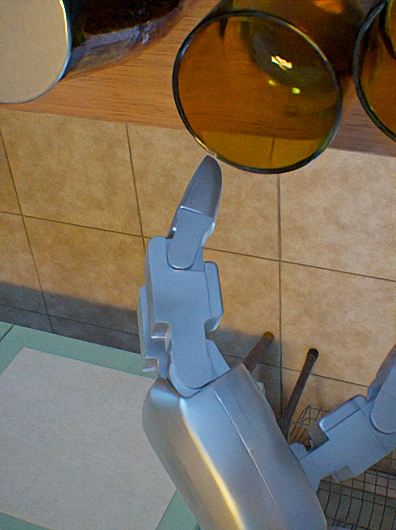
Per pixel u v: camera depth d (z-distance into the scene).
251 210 1.452
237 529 0.276
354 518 1.674
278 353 1.657
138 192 1.530
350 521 1.669
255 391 0.283
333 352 1.595
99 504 1.267
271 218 1.446
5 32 0.305
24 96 0.321
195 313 0.291
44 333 1.624
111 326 1.812
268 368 1.697
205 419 0.275
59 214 1.651
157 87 0.443
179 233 0.302
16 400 1.471
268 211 1.439
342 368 1.613
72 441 1.380
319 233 1.426
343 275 1.464
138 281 1.685
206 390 0.278
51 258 1.746
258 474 0.275
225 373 0.282
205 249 1.555
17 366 1.546
